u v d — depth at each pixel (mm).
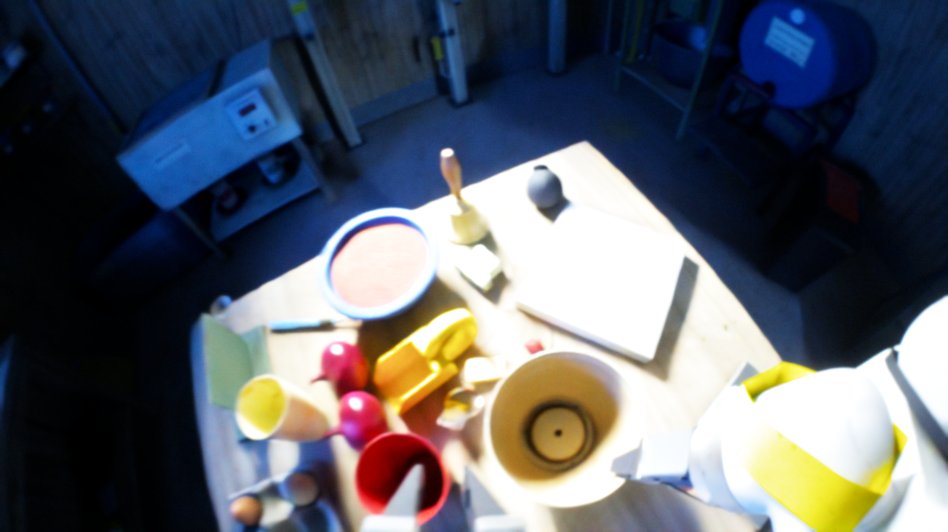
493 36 2109
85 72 937
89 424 973
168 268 1621
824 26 779
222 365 407
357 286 483
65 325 1174
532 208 616
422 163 1934
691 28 1792
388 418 442
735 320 479
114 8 838
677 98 1783
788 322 1287
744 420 159
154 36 1082
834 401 117
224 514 378
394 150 2021
